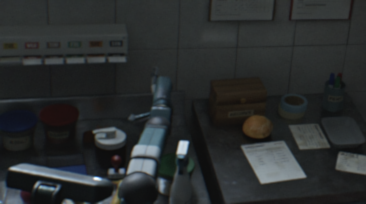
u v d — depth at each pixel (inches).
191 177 99.59
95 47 100.17
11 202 90.79
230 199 93.68
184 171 87.61
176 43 107.25
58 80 104.29
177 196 87.64
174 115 111.48
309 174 100.29
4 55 96.84
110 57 100.57
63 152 100.40
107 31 100.79
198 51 108.92
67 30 99.52
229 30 108.91
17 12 98.23
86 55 100.29
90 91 106.54
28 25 99.23
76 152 100.78
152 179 81.46
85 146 102.16
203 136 104.70
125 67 106.51
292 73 115.56
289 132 108.15
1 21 98.12
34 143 101.20
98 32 100.22
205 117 108.48
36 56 98.20
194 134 115.12
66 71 104.05
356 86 120.40
